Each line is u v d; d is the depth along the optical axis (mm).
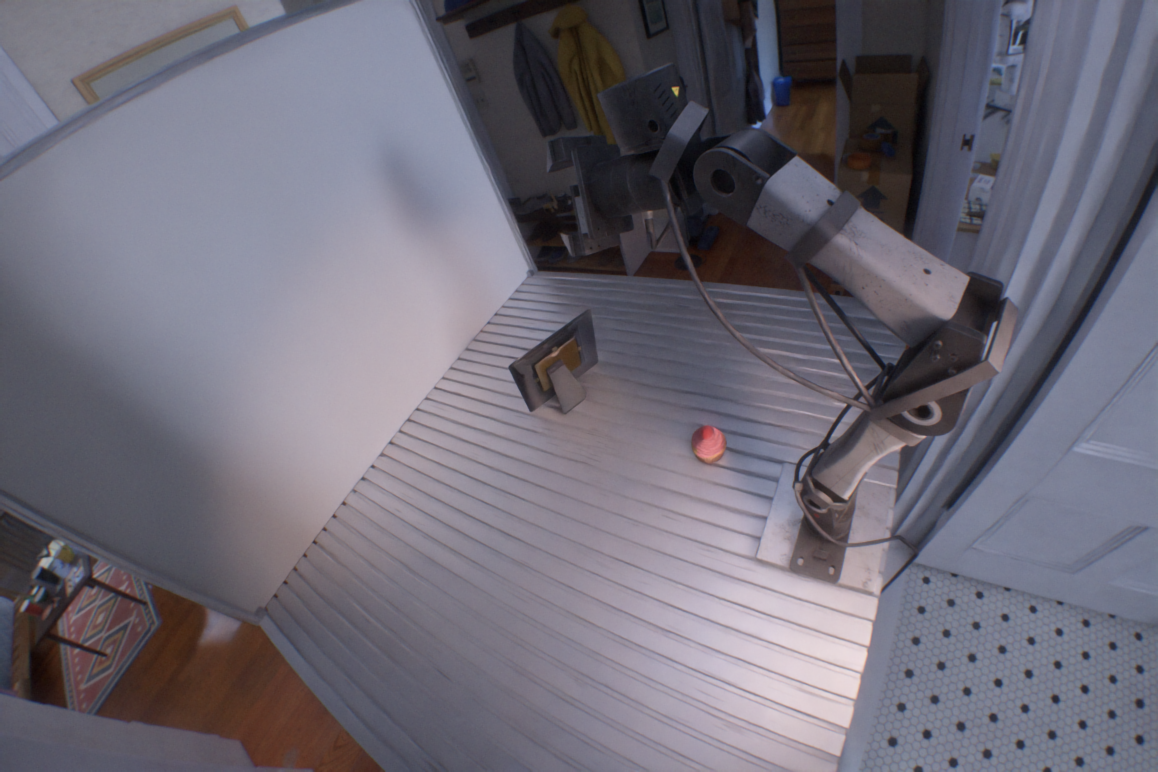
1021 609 1030
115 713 1611
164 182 555
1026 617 1010
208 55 538
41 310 444
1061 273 500
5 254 390
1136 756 649
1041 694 863
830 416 759
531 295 1324
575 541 751
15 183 381
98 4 470
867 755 950
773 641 549
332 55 730
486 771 527
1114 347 487
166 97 519
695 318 1052
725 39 2488
